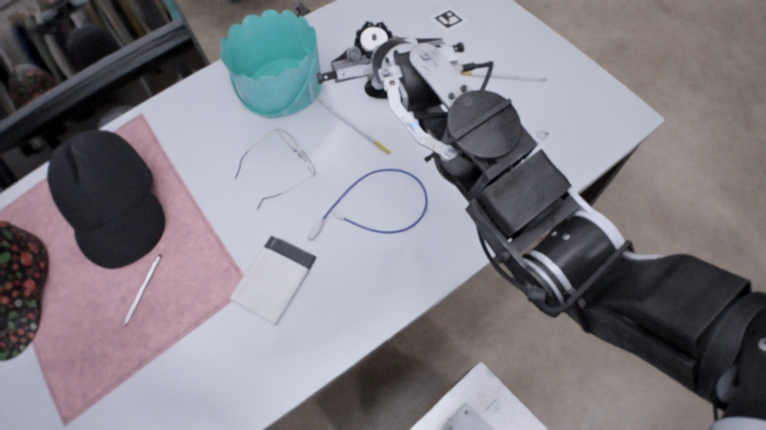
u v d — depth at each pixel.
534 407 1.232
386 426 1.224
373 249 0.718
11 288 0.629
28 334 0.651
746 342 0.190
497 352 1.309
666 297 0.245
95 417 0.603
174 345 0.653
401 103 0.391
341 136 0.823
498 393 0.822
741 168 1.580
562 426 1.204
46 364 0.637
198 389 0.623
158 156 0.815
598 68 0.889
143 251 0.713
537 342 1.318
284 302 0.667
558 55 0.907
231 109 0.863
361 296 0.683
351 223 0.735
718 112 1.710
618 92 0.858
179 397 0.618
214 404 0.613
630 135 0.808
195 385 0.626
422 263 0.704
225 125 0.845
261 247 0.725
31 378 0.628
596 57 1.856
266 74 0.899
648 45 1.893
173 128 0.848
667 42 1.904
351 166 0.791
